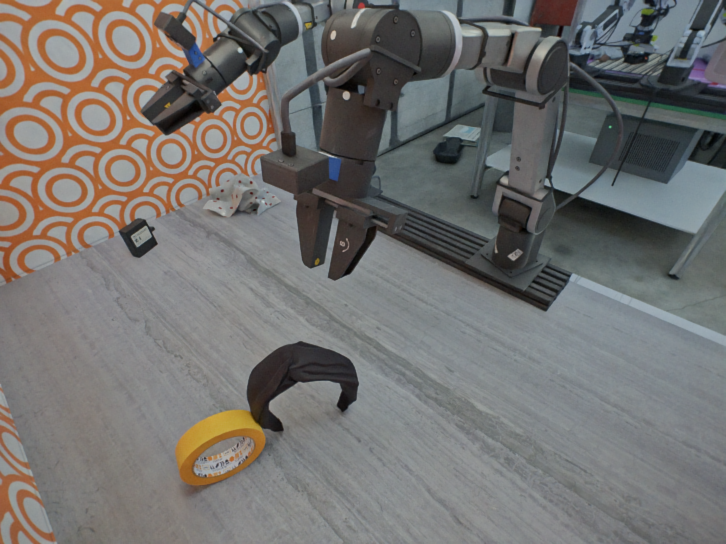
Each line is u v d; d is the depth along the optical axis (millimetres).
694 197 1934
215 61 585
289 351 464
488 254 790
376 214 372
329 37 321
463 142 3140
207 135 1045
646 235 2100
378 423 564
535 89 444
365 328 706
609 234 2124
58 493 511
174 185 1040
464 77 3383
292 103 2270
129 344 705
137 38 836
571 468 503
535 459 514
